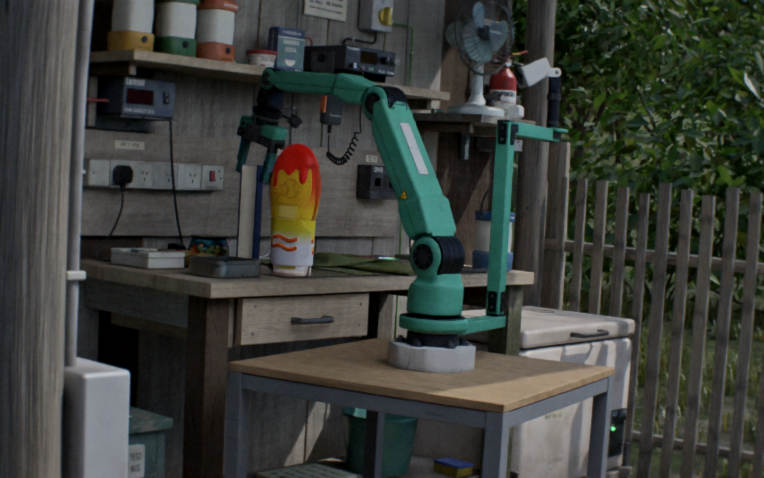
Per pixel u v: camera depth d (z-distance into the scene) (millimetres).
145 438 2365
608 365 3744
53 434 1005
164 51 2874
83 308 2838
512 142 2687
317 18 3455
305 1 3402
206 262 2616
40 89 974
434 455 3598
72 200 1047
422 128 3774
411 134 2579
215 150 3180
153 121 3049
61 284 1008
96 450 1039
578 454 3655
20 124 968
